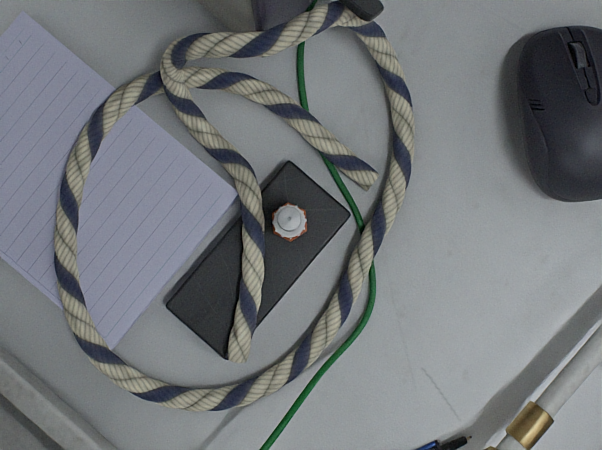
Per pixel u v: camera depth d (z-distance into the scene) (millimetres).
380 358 484
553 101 455
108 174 475
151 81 470
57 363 484
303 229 456
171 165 476
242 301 463
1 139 476
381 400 483
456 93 490
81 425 460
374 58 475
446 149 489
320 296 486
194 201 475
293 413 439
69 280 463
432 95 490
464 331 485
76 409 483
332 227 475
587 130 448
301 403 445
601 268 487
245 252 465
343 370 484
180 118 477
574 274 486
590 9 492
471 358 484
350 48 491
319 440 482
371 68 491
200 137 478
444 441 483
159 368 484
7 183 475
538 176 467
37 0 492
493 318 485
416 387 484
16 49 478
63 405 466
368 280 486
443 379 484
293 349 484
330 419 483
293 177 476
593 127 448
